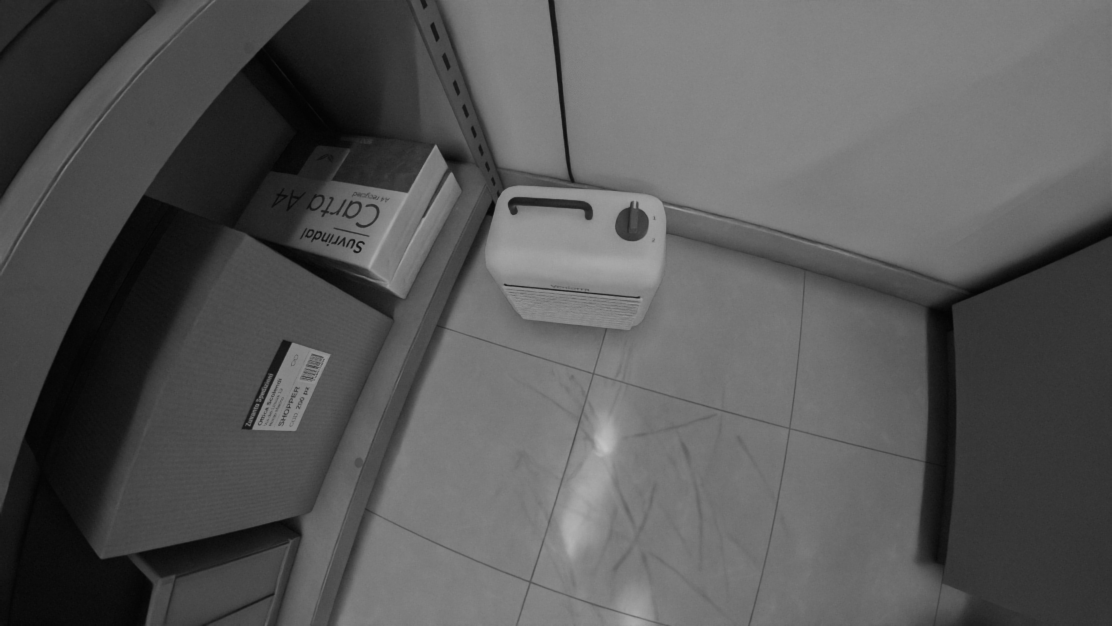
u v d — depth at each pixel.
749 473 0.482
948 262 0.438
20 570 0.201
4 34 0.083
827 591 0.412
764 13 0.260
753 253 0.594
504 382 0.553
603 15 0.309
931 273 0.476
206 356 0.239
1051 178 0.256
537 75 0.401
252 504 0.309
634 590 0.439
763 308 0.567
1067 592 0.197
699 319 0.568
